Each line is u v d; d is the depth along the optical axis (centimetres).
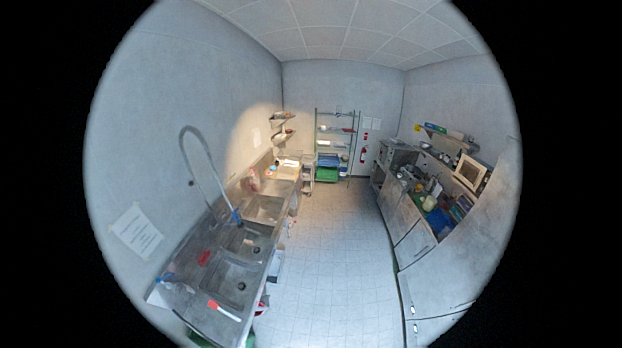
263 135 187.2
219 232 89.4
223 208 98.6
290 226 193.6
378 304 72.8
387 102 218.7
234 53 87.6
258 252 100.2
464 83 51.3
